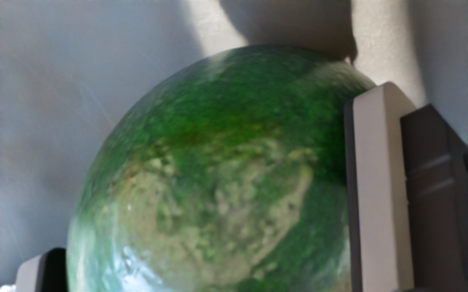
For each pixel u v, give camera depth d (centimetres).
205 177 16.8
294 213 16.8
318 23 20.2
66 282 19.9
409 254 15.2
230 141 17.0
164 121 17.6
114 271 17.2
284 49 18.7
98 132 24.0
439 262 14.9
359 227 15.6
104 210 17.5
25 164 25.6
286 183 16.8
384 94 16.8
